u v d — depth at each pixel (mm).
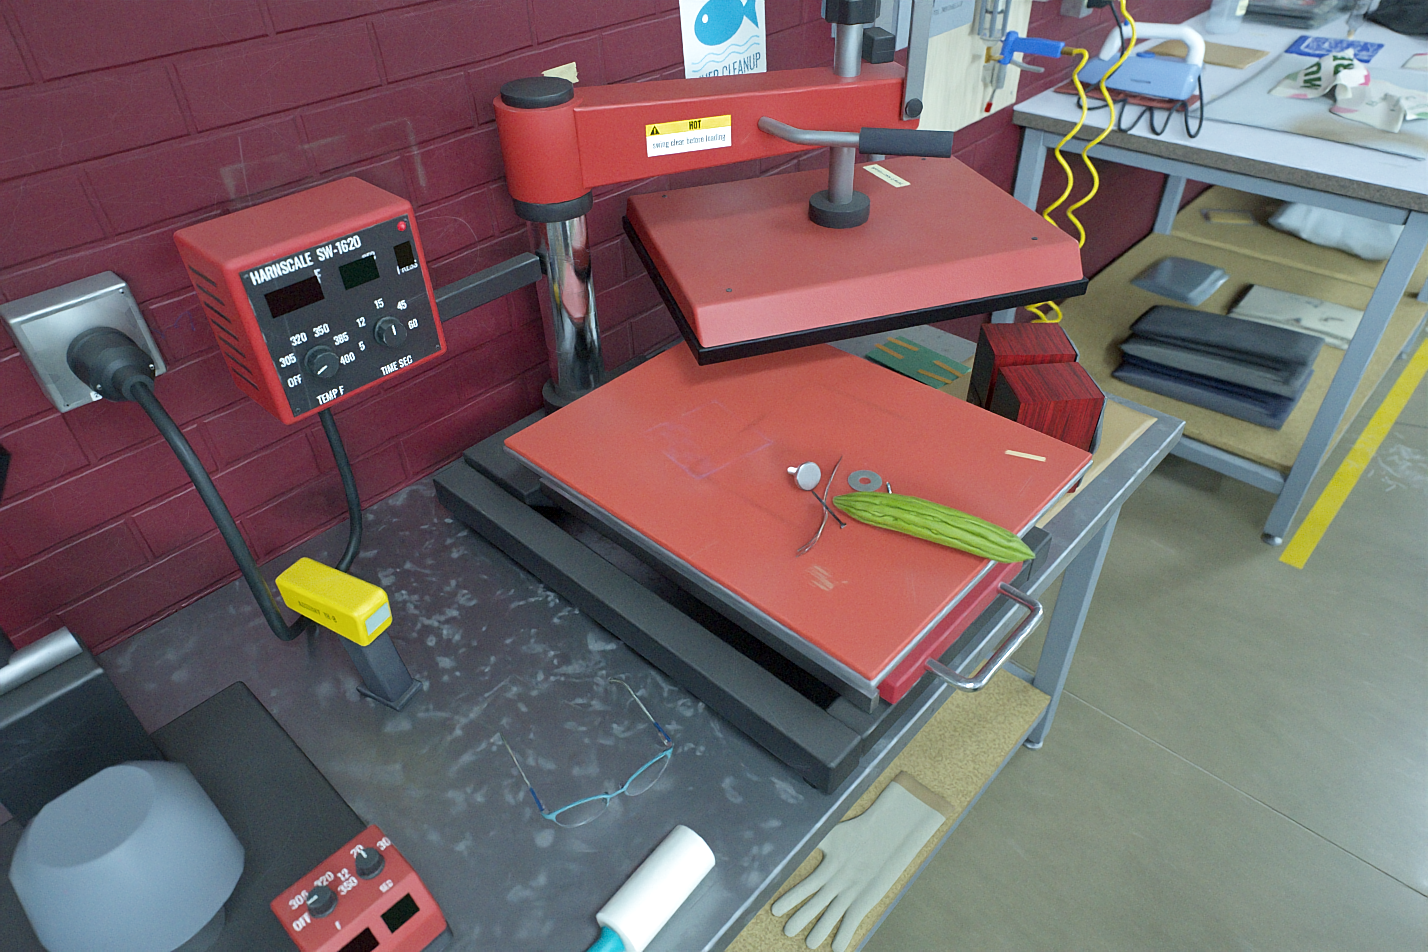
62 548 988
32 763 776
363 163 1056
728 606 982
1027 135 2198
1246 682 1949
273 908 725
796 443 1011
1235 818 1709
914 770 1598
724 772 919
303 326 847
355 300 875
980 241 1149
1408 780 1762
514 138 1006
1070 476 956
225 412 1057
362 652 948
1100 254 2994
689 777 915
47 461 942
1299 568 2206
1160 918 1570
